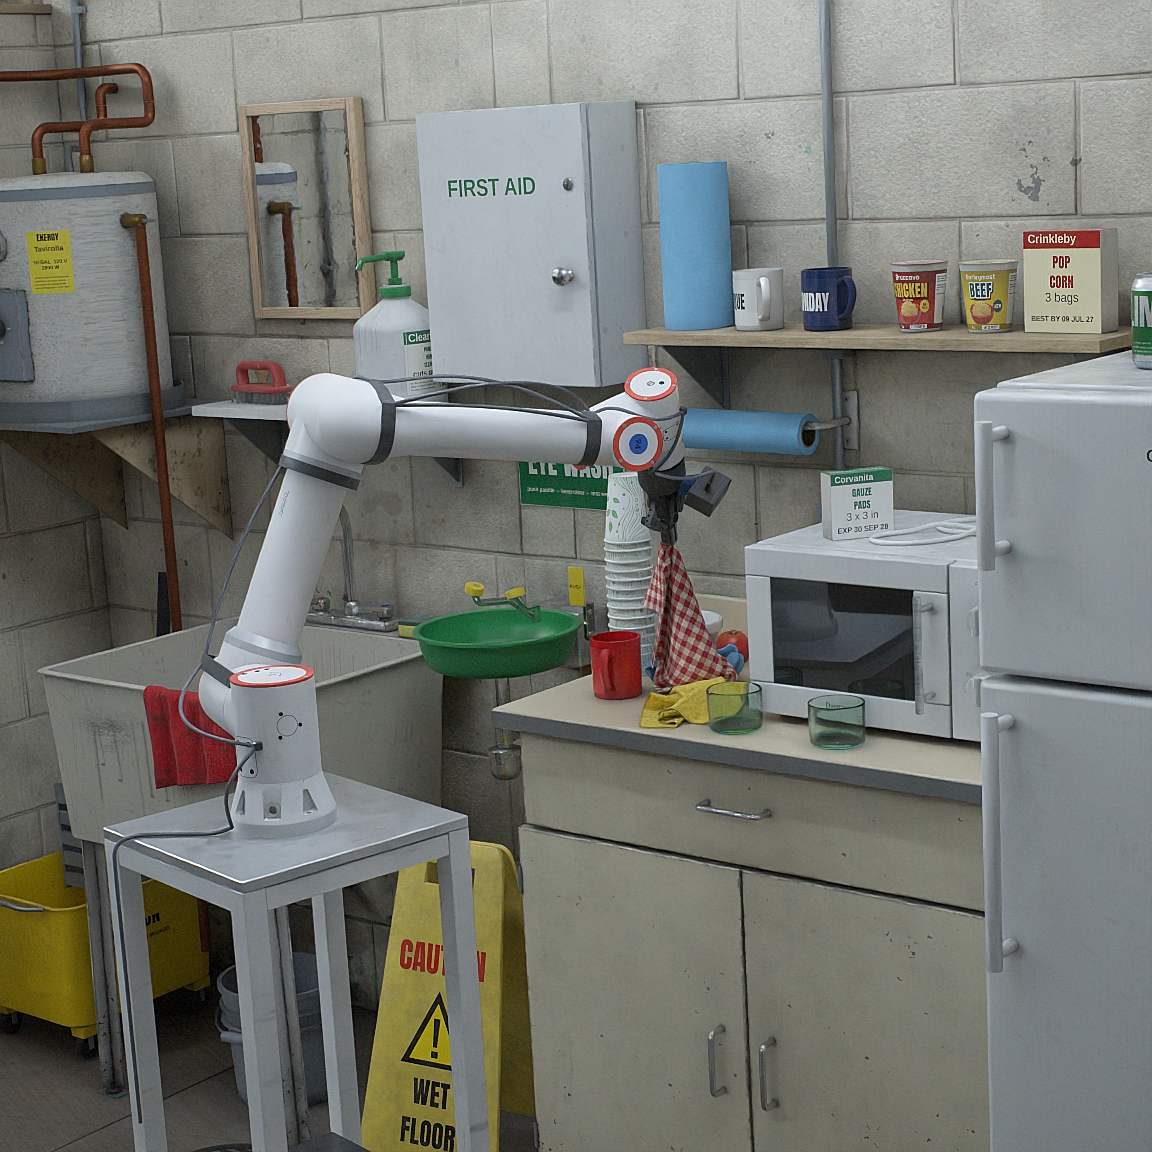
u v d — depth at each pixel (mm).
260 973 2957
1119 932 2839
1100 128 3372
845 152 3657
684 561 4017
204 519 4694
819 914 3306
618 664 3593
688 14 3796
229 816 3105
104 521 5018
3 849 4890
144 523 4933
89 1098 4406
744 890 3386
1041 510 2798
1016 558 2833
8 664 4862
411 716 4207
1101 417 2724
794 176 3724
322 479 3207
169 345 4636
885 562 3241
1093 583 2772
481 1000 3819
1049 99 3415
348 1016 3474
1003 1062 2984
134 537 4963
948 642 3203
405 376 4153
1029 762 2875
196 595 4869
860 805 3224
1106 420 2721
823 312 3576
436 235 4039
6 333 4454
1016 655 2859
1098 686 2829
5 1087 4482
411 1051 3883
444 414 3147
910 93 3562
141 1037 3236
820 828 3276
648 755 3455
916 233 3601
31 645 4905
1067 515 2777
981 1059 3174
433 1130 3848
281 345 4561
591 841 3562
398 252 4173
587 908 3593
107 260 4440
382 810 3202
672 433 3418
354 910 4737
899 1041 3257
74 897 4907
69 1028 4768
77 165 4853
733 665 3670
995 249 3519
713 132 3809
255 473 4679
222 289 4639
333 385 3179
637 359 3958
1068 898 2876
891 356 3672
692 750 3358
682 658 3578
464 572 4359
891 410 3690
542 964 3679
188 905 4741
